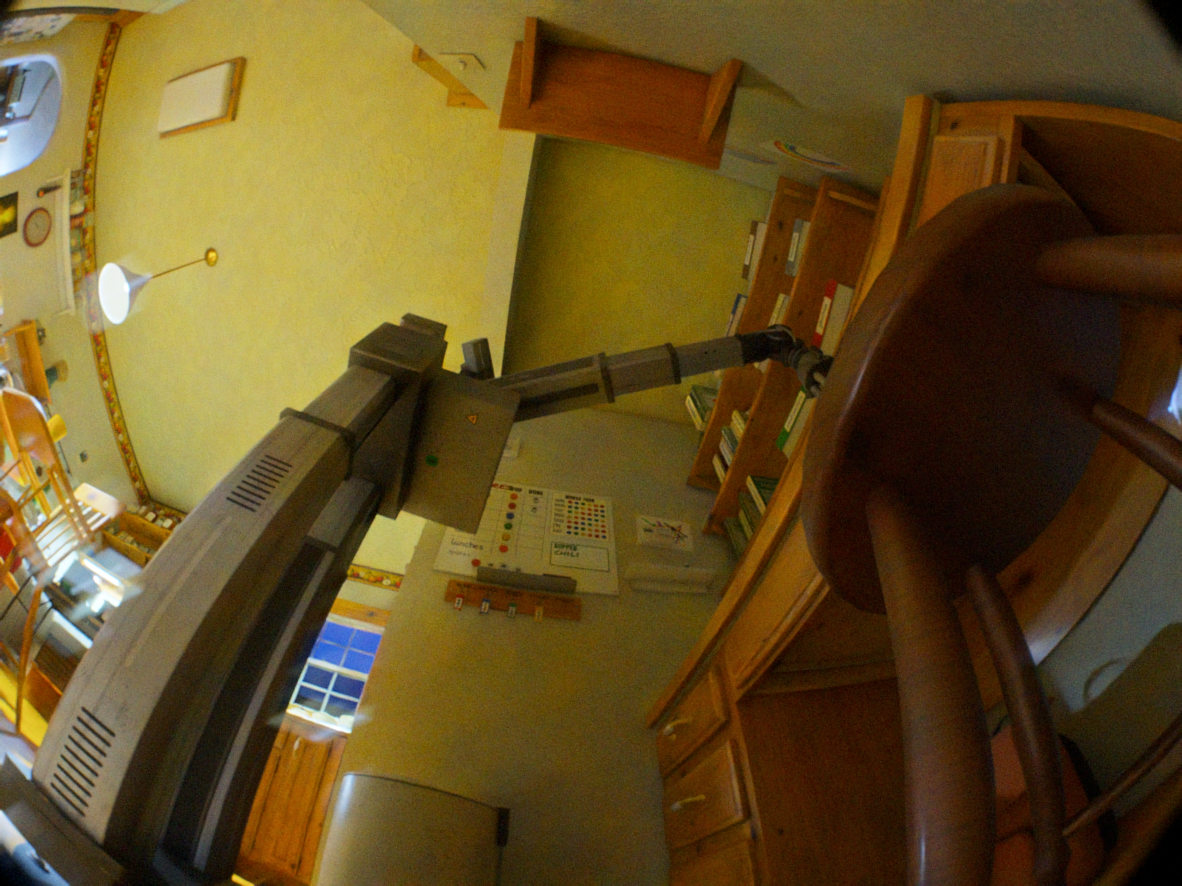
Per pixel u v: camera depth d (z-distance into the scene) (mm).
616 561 1460
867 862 339
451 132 1734
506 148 1550
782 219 1374
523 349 2286
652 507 1774
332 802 613
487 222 1962
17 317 1094
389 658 988
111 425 2320
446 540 1395
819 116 591
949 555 239
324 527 718
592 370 986
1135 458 287
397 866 377
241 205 1808
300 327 2192
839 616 574
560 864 612
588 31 477
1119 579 288
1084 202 233
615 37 487
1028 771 122
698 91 585
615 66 568
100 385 2135
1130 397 303
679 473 2032
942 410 183
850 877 323
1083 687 286
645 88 587
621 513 1707
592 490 1805
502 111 607
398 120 1682
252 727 374
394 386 749
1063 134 161
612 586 1356
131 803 107
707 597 1384
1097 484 366
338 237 1959
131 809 103
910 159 347
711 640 729
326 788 1254
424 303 2155
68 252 1413
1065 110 133
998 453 197
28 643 391
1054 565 431
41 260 1202
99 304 1953
